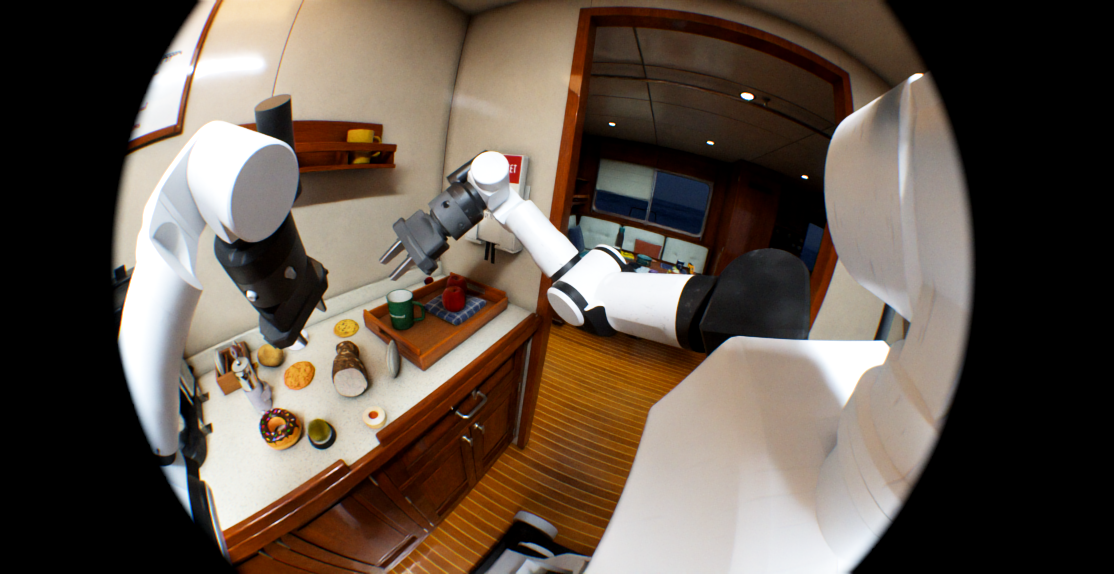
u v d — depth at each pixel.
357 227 0.652
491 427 0.832
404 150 0.725
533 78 0.662
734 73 0.696
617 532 0.052
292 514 0.103
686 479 0.057
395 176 0.729
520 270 0.858
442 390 0.451
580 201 3.495
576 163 0.728
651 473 0.073
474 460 0.762
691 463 0.062
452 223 0.406
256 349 0.354
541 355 0.933
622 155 3.043
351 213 0.620
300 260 0.162
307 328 0.520
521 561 0.270
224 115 0.154
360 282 0.707
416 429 0.388
